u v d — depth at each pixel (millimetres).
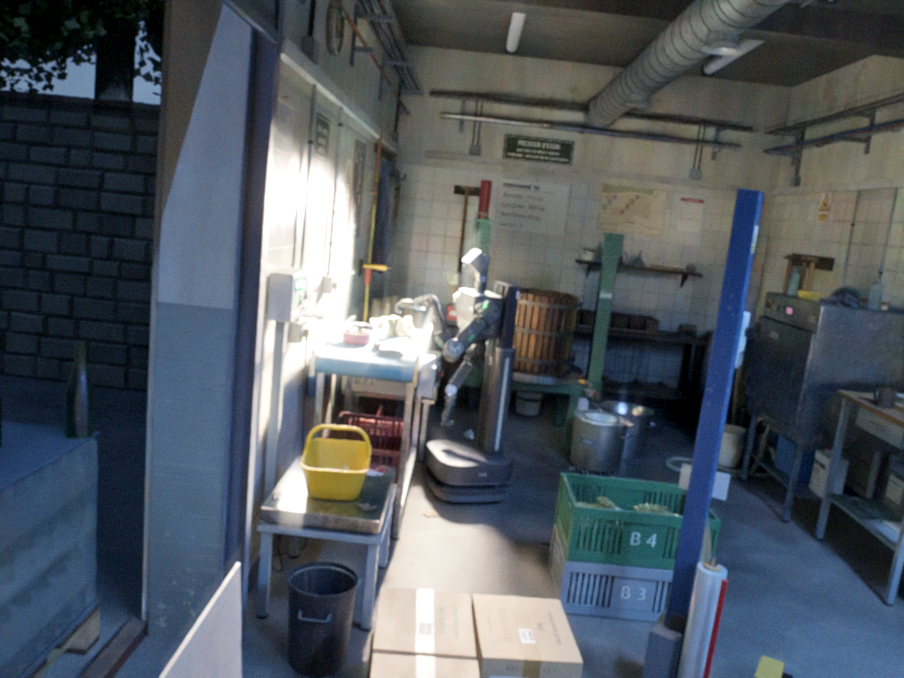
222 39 2203
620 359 6734
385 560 3219
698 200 6473
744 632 2996
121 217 5329
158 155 2286
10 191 5313
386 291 6692
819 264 5439
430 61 6352
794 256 5768
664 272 6372
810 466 4482
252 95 2268
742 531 4073
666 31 3735
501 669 1971
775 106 6329
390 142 5624
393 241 6615
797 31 4161
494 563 3393
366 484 2966
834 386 4093
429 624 2089
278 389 2844
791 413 4204
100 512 3461
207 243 2307
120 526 3344
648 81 4340
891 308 4478
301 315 2845
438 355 4916
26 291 5461
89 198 5308
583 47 5761
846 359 4065
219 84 2225
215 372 2376
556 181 6487
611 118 5839
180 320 2350
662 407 6793
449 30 5684
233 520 2506
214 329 2352
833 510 4554
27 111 5224
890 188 4610
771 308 4695
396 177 5906
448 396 4191
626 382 6531
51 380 5571
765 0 2640
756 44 4797
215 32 2200
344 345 3627
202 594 2508
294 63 2605
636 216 6509
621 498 3312
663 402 6785
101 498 3616
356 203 4515
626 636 2883
